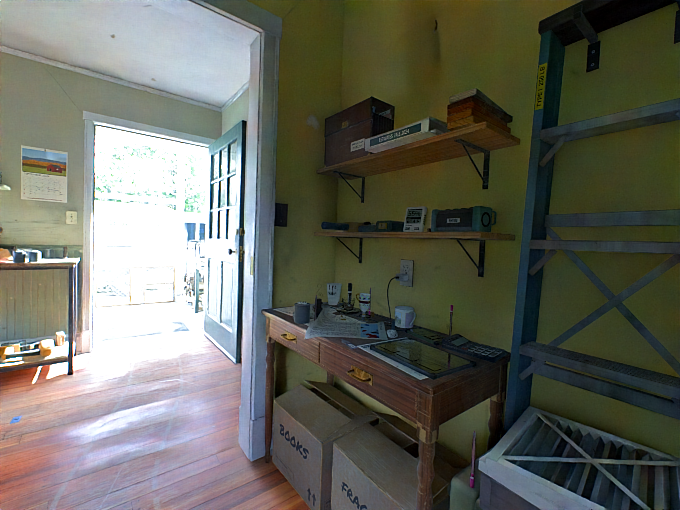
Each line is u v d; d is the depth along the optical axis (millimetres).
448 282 1226
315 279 1731
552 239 925
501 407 1003
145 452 1561
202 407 1992
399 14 1438
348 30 1730
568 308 914
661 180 766
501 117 997
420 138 1052
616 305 805
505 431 927
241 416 1618
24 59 2519
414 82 1366
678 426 740
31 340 2606
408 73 1393
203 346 3103
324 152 1727
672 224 723
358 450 1094
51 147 2640
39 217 2616
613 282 835
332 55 1729
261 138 1485
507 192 1053
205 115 3365
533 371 877
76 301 2785
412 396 808
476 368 872
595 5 764
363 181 1614
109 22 2133
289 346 1330
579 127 791
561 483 585
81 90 2740
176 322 3906
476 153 1134
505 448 658
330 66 1724
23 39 2358
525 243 892
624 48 822
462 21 1189
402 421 1277
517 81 1031
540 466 631
